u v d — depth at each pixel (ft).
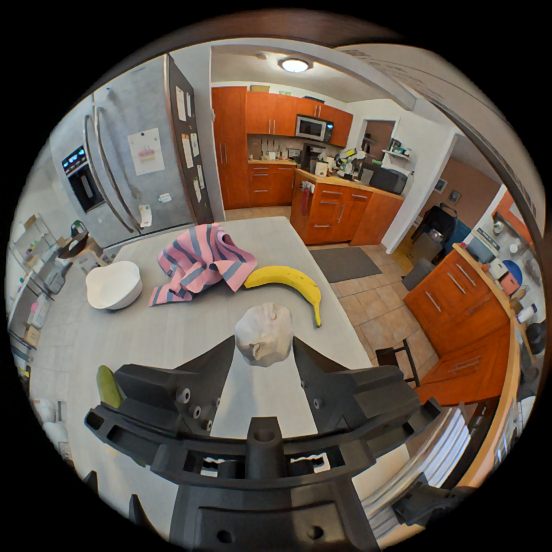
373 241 6.974
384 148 7.985
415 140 3.241
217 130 4.489
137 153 1.288
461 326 2.534
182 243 0.776
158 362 0.569
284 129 5.743
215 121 4.115
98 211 1.552
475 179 4.336
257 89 3.712
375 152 8.295
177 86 0.890
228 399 0.530
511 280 1.293
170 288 0.667
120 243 2.352
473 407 0.695
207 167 3.626
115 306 0.641
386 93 2.166
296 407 0.536
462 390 1.164
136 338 0.616
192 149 2.430
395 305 4.691
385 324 4.158
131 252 1.082
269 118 5.070
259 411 0.513
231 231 1.351
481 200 4.571
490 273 1.923
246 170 6.606
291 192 8.402
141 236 2.524
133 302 0.755
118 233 2.148
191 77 1.223
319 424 0.208
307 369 0.277
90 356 0.450
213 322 0.759
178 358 0.606
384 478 0.280
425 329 3.952
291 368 0.650
